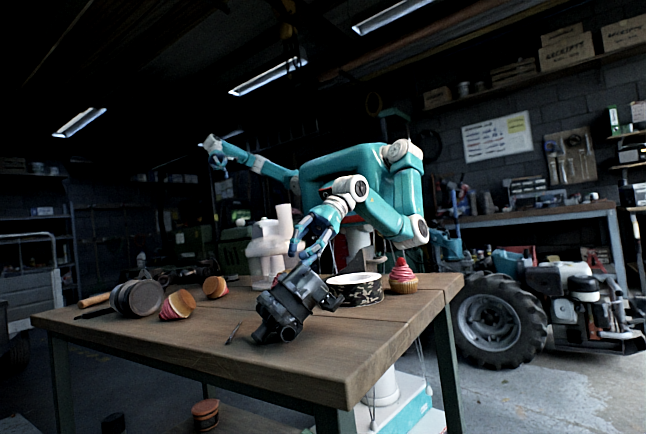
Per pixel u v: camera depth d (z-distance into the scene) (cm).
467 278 192.1
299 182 141.4
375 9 307.1
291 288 50.3
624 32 305.4
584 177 347.4
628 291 299.2
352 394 36.2
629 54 317.3
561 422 138.5
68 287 510.2
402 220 88.2
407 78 455.5
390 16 314.6
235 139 666.8
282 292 50.0
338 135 524.4
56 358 102.2
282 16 305.8
